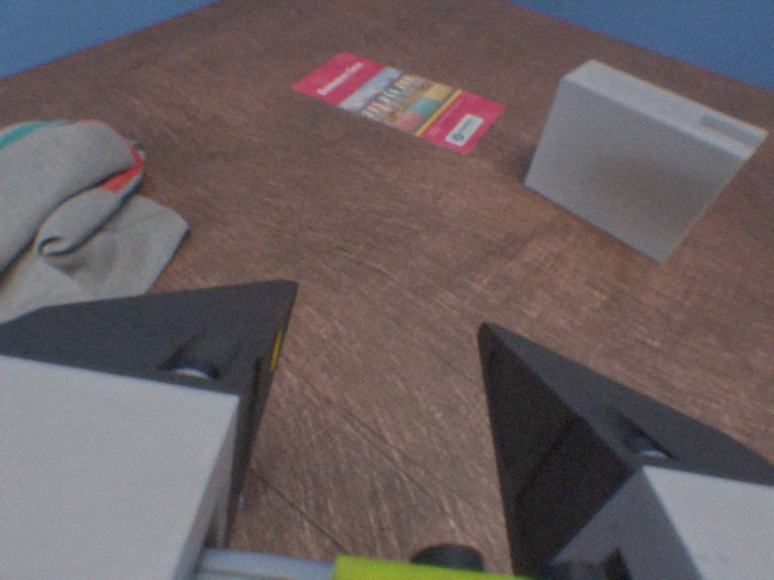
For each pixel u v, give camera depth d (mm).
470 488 245
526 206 383
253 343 67
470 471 250
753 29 490
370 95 478
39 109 445
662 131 293
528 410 86
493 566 223
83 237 282
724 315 320
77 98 459
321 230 358
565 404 74
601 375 95
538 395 83
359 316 310
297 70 506
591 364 293
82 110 447
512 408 92
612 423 75
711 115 292
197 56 518
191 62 509
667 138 293
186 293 83
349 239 353
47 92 464
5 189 294
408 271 335
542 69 525
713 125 294
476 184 398
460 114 462
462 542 229
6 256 286
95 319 62
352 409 270
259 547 225
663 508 51
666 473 55
